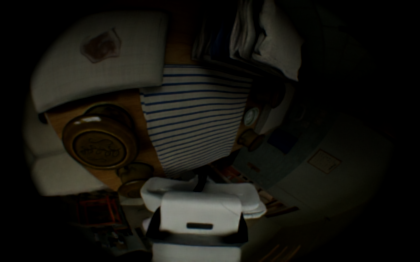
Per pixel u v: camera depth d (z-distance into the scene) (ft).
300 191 3.243
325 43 0.387
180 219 0.167
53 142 0.522
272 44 0.264
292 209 3.388
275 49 0.286
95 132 0.255
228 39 0.339
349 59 0.343
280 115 2.269
